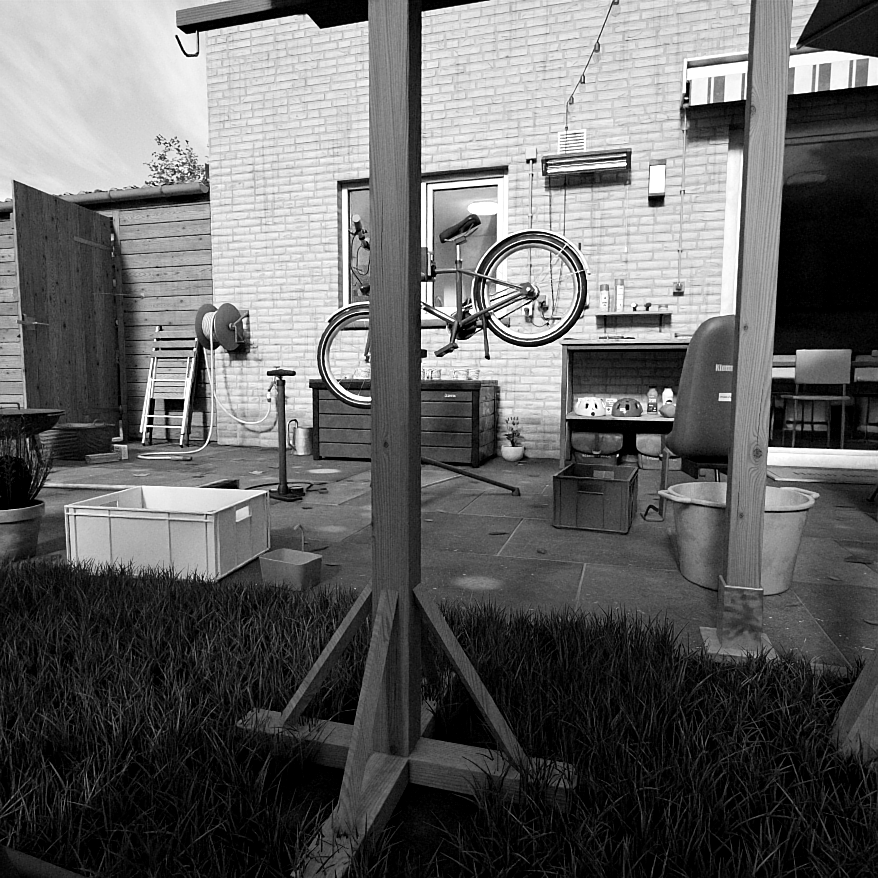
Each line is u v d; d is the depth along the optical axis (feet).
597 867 2.385
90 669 3.951
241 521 6.535
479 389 13.585
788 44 4.202
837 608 5.510
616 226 14.553
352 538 7.805
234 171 17.238
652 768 3.086
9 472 6.571
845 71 12.276
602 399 14.555
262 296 17.342
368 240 10.204
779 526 5.628
